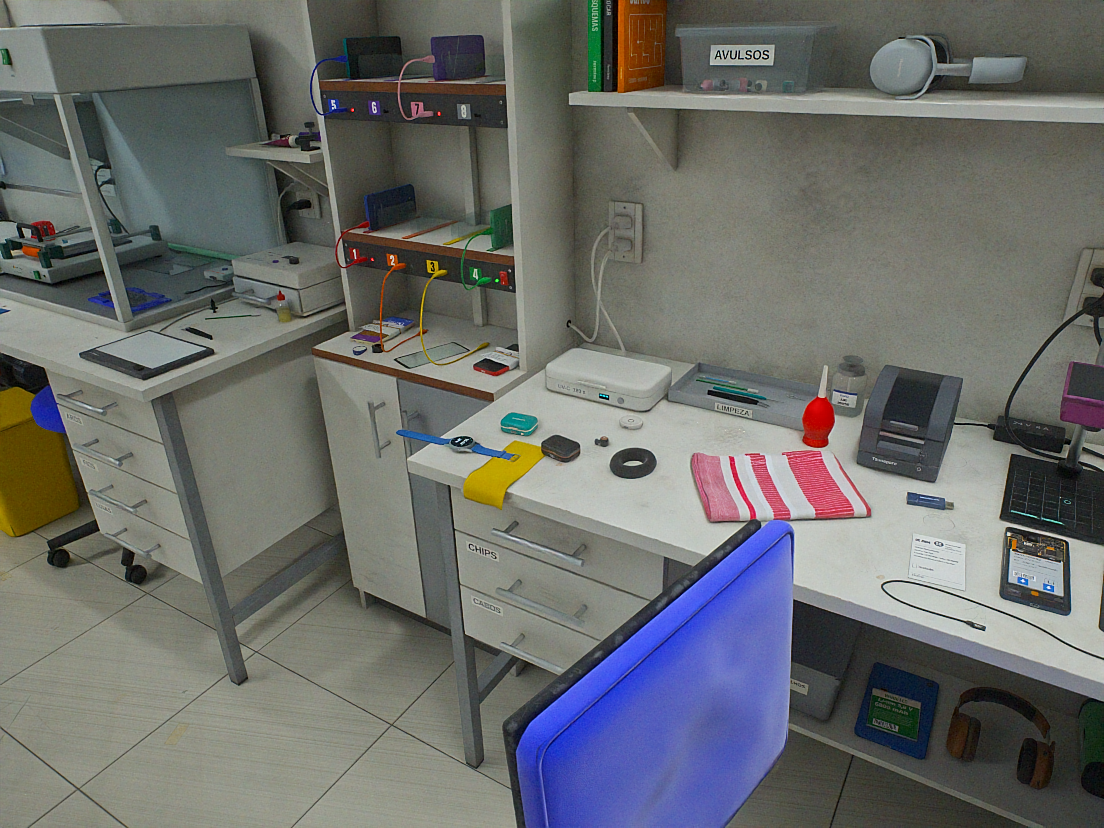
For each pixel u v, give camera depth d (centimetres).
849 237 137.2
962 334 133.7
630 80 129.4
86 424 174.1
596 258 165.6
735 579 75.5
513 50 134.9
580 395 148.4
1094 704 141.8
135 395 148.8
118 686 187.1
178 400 159.9
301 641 199.6
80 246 205.7
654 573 116.5
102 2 216.2
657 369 147.8
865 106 107.9
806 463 123.1
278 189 208.5
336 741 171.4
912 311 136.5
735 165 142.7
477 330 183.6
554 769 59.2
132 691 185.6
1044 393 130.6
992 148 121.0
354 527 194.7
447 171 176.1
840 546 105.9
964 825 150.5
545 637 135.5
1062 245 121.1
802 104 112.0
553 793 60.0
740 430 136.3
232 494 176.7
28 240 203.7
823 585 98.8
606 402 145.9
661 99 122.4
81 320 183.9
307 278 179.2
